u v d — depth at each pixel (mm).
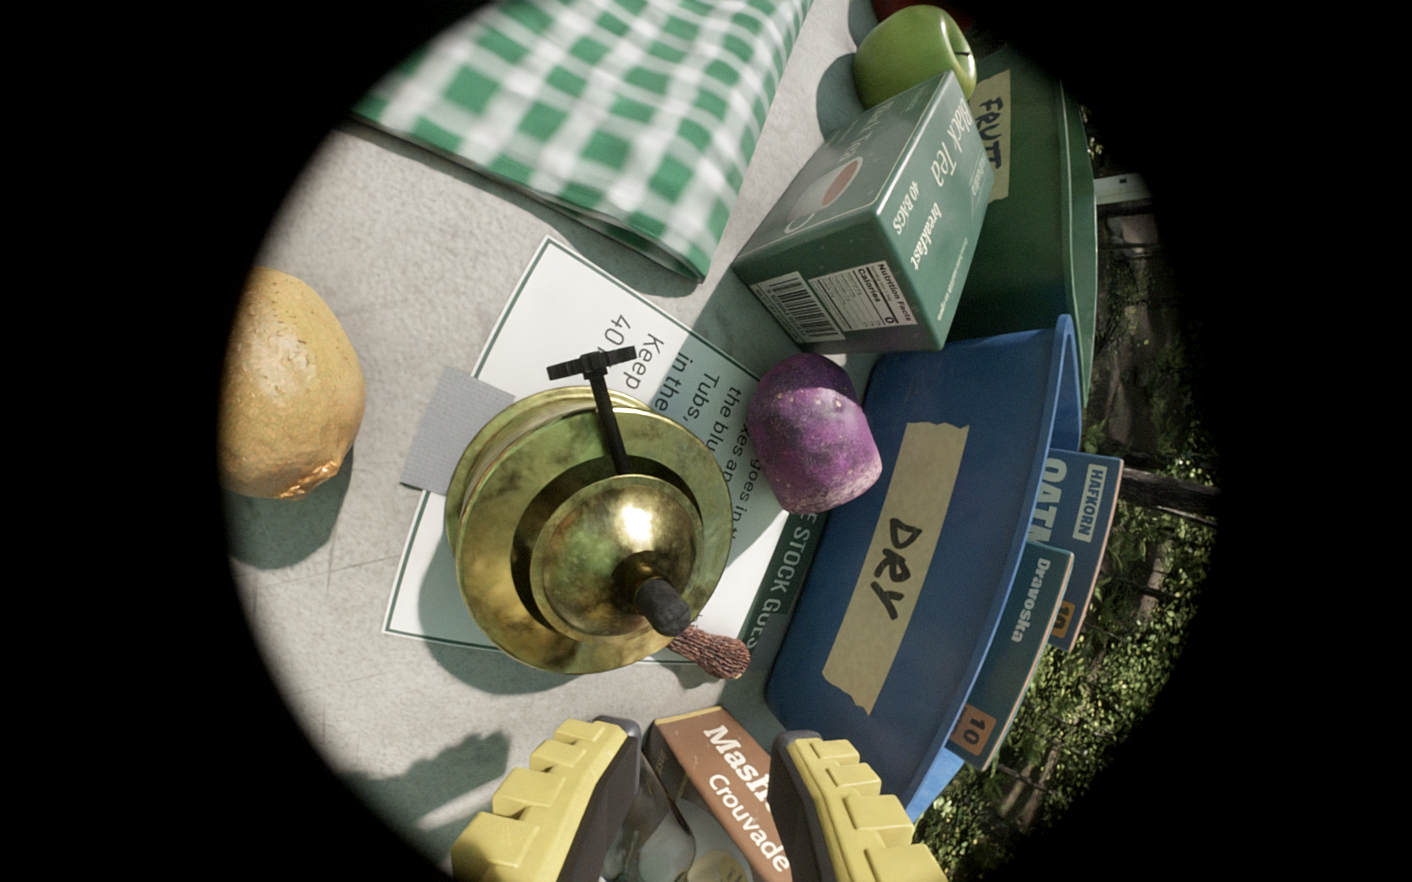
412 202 84
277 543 75
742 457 173
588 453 92
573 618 84
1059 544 183
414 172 82
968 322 231
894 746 138
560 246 112
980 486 148
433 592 105
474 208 95
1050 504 193
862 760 146
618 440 90
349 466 87
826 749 74
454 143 84
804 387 137
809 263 125
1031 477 126
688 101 109
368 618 93
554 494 124
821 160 154
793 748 76
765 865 98
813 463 137
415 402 96
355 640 91
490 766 122
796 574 212
